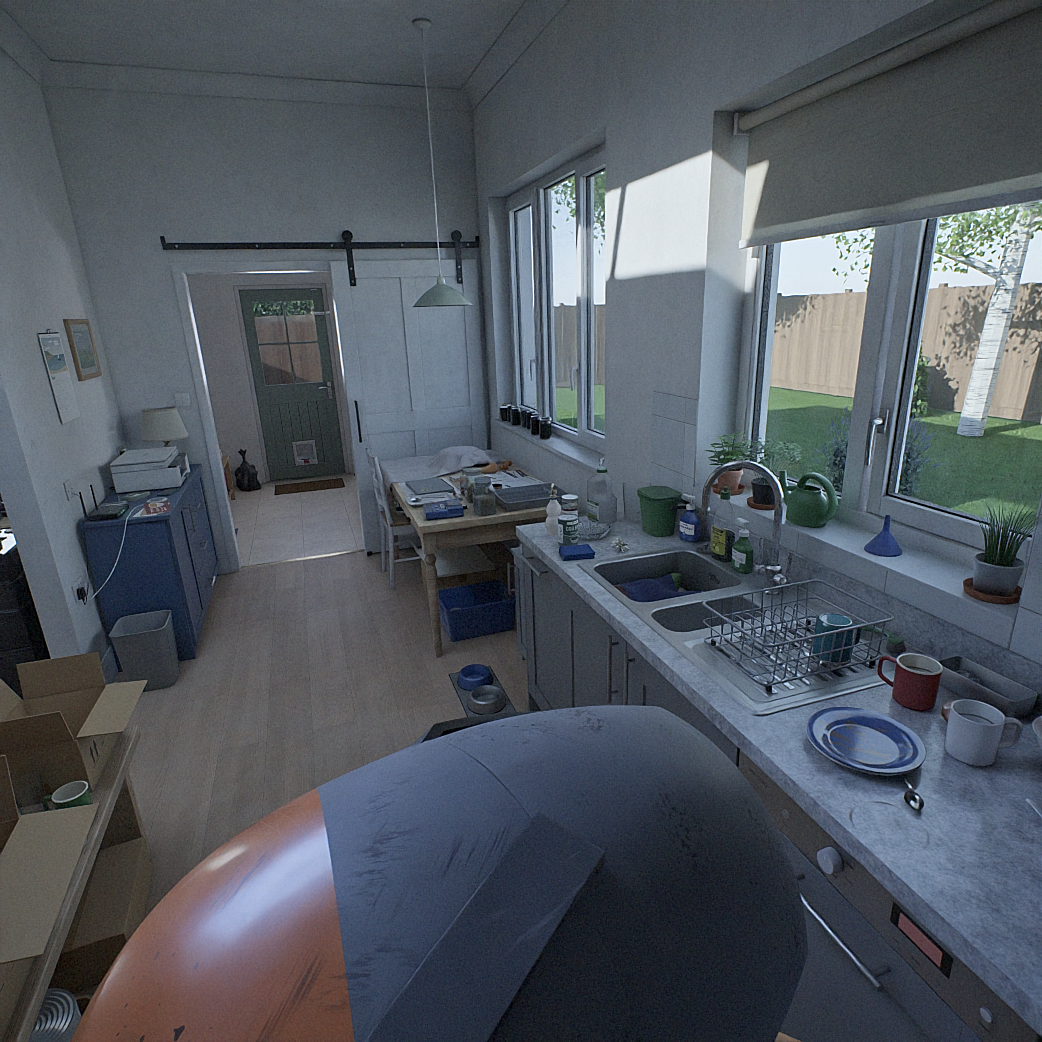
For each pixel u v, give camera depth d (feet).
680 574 7.378
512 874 0.495
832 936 3.609
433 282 15.002
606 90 8.782
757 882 0.599
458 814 0.543
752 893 0.586
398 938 0.457
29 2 9.659
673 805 0.598
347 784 0.612
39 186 11.156
